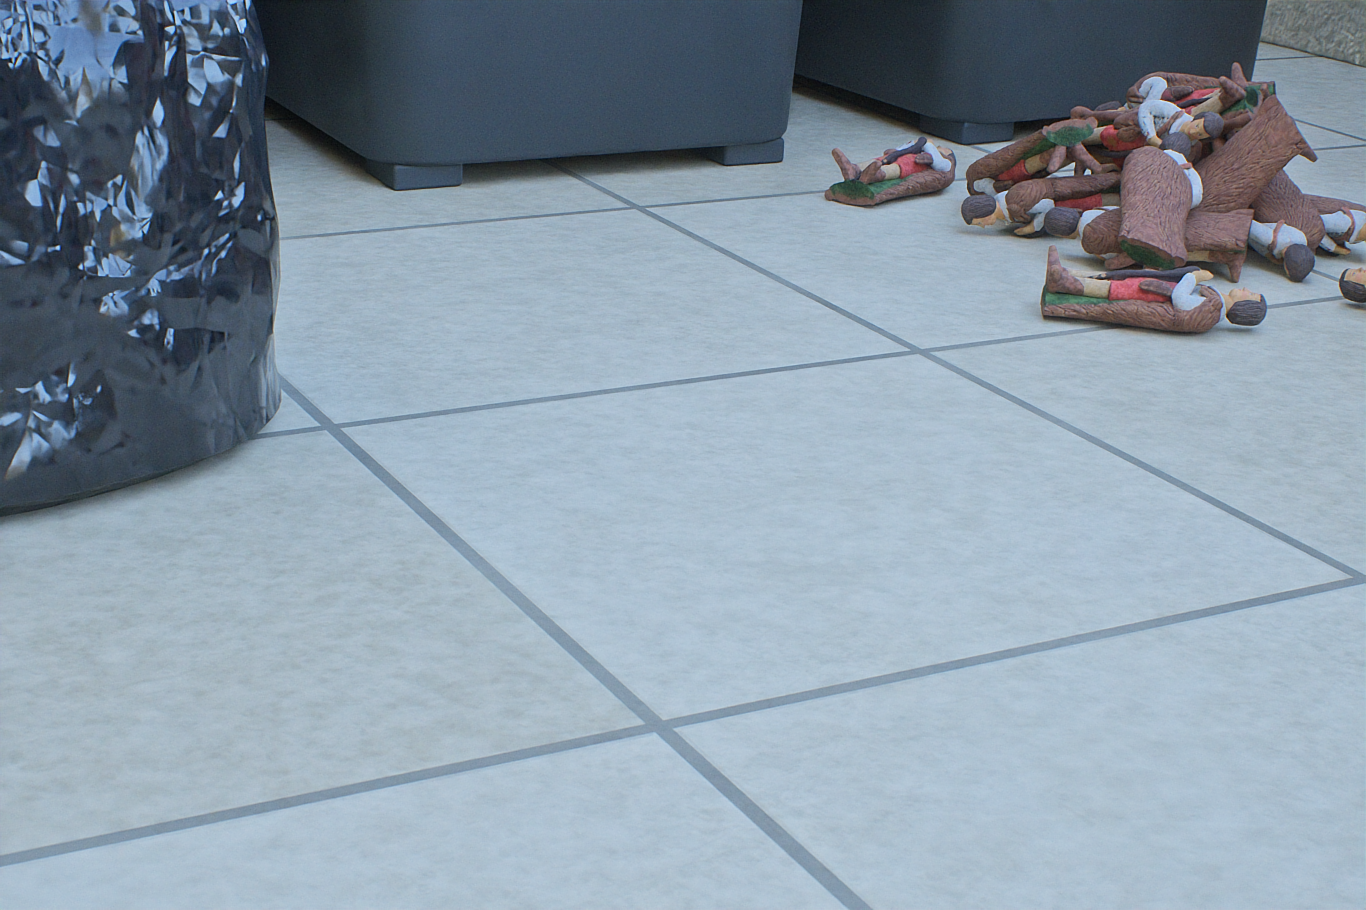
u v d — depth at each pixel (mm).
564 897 807
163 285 1129
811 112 2161
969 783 901
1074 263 1672
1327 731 958
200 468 1195
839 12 2148
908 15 2055
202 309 1154
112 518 1124
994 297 1575
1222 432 1322
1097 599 1081
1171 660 1019
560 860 831
